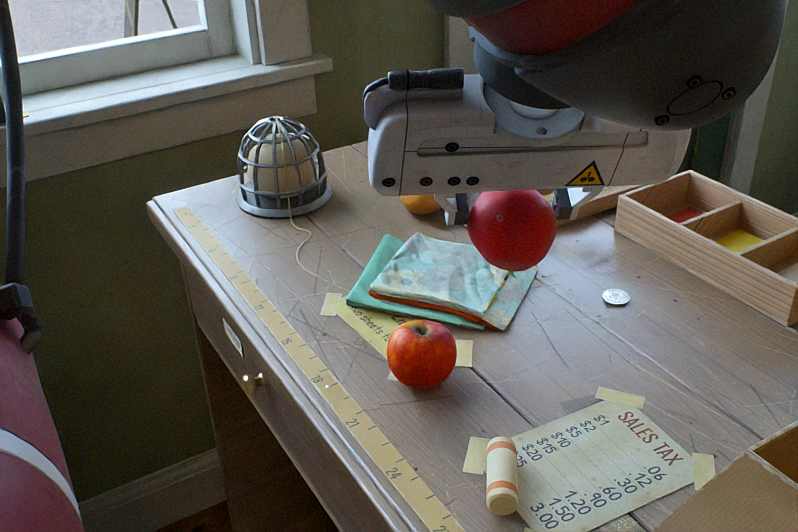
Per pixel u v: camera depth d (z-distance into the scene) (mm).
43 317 1538
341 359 885
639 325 919
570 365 864
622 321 926
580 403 815
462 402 821
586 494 716
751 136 2373
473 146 517
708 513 547
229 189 1232
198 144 1545
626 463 745
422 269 996
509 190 553
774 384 830
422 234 1070
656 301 956
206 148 1557
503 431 785
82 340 1599
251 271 1038
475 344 899
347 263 1047
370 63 1657
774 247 986
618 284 988
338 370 869
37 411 316
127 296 1607
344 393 837
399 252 1017
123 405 1711
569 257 1043
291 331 928
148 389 1725
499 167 532
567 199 590
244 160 1139
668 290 974
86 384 1645
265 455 1527
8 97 381
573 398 821
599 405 810
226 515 1915
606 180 551
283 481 1580
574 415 799
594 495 715
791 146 2532
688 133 511
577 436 775
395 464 753
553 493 718
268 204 1161
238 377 1169
